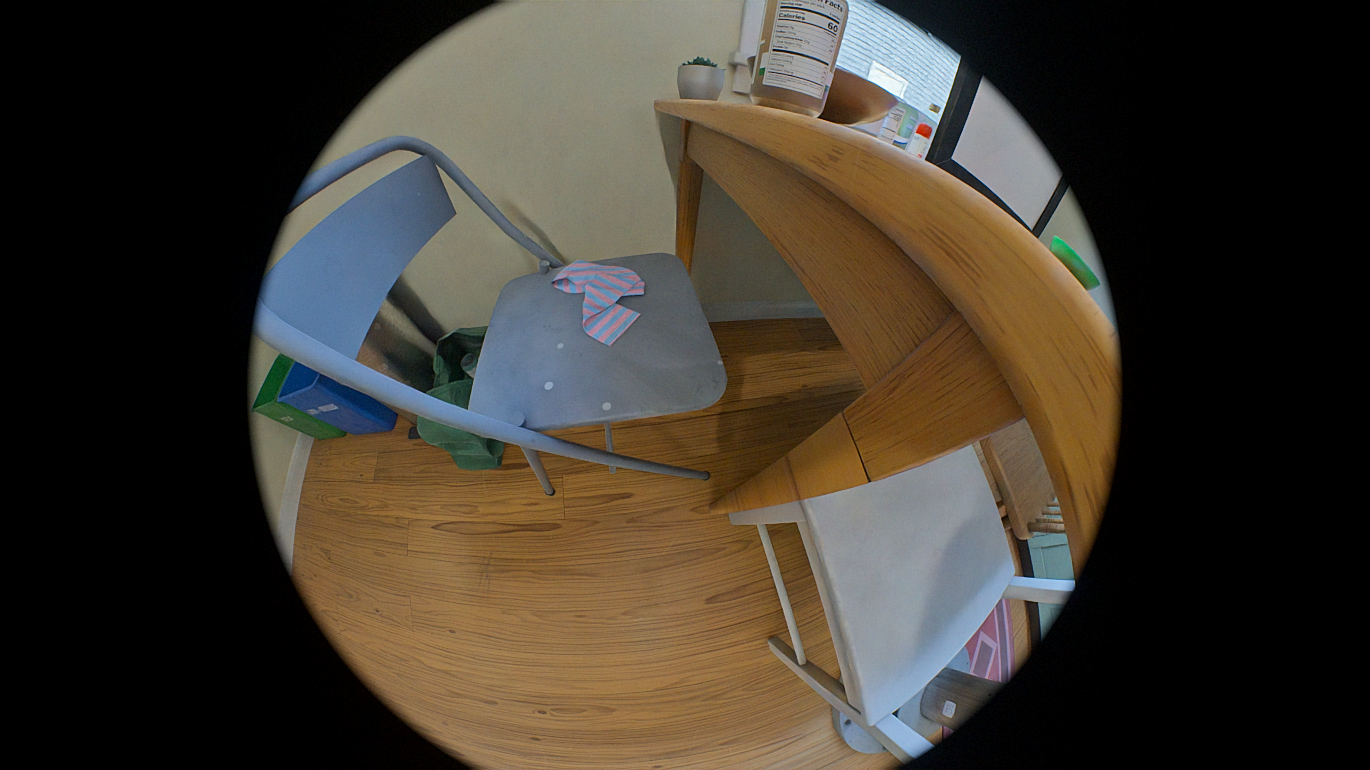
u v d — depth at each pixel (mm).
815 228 143
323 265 90
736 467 741
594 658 442
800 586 569
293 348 61
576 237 616
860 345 129
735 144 210
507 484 655
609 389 329
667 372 348
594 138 401
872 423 118
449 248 505
